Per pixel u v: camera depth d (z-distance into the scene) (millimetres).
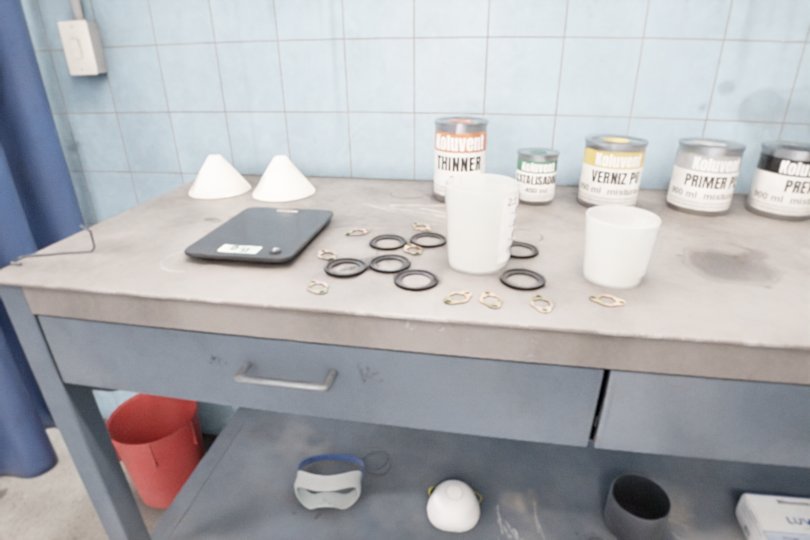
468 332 552
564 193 989
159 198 988
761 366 507
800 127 910
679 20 872
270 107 1079
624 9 881
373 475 1169
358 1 954
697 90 917
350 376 614
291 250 677
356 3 956
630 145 822
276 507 1085
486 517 1058
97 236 788
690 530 1013
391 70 1001
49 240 1207
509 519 1052
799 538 915
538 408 585
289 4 978
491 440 1270
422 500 1102
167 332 637
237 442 1269
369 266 662
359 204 930
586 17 898
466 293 593
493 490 1124
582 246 727
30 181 1137
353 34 983
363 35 980
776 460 559
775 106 903
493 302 571
